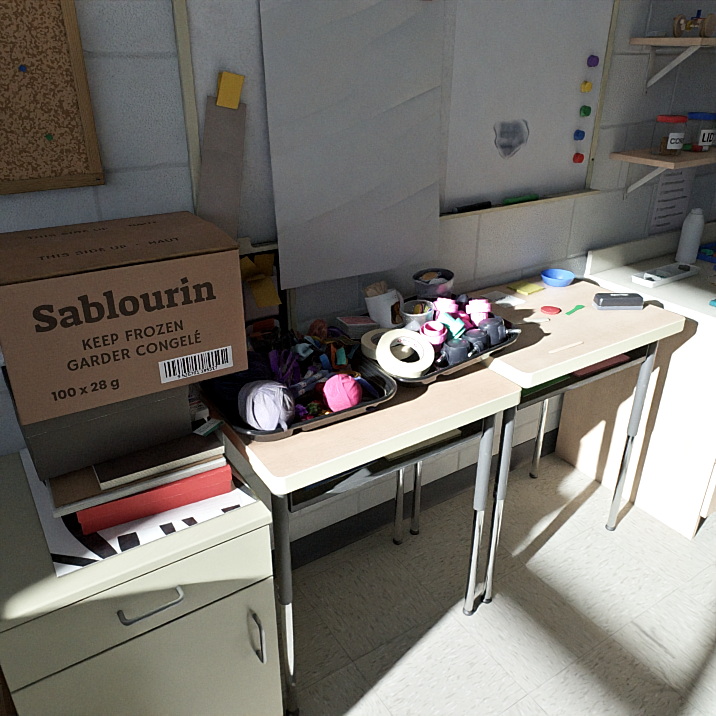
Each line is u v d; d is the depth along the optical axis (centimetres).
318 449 119.2
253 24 124.3
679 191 227.2
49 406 101.0
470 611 174.2
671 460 200.4
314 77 133.4
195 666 117.0
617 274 211.0
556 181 188.3
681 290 197.6
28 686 98.8
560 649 164.8
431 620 172.8
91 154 116.5
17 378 96.8
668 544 199.7
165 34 117.7
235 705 127.2
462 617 173.8
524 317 169.5
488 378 144.9
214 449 114.9
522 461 235.8
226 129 127.8
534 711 149.4
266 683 129.9
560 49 170.1
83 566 100.6
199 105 124.3
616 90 190.1
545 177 185.1
